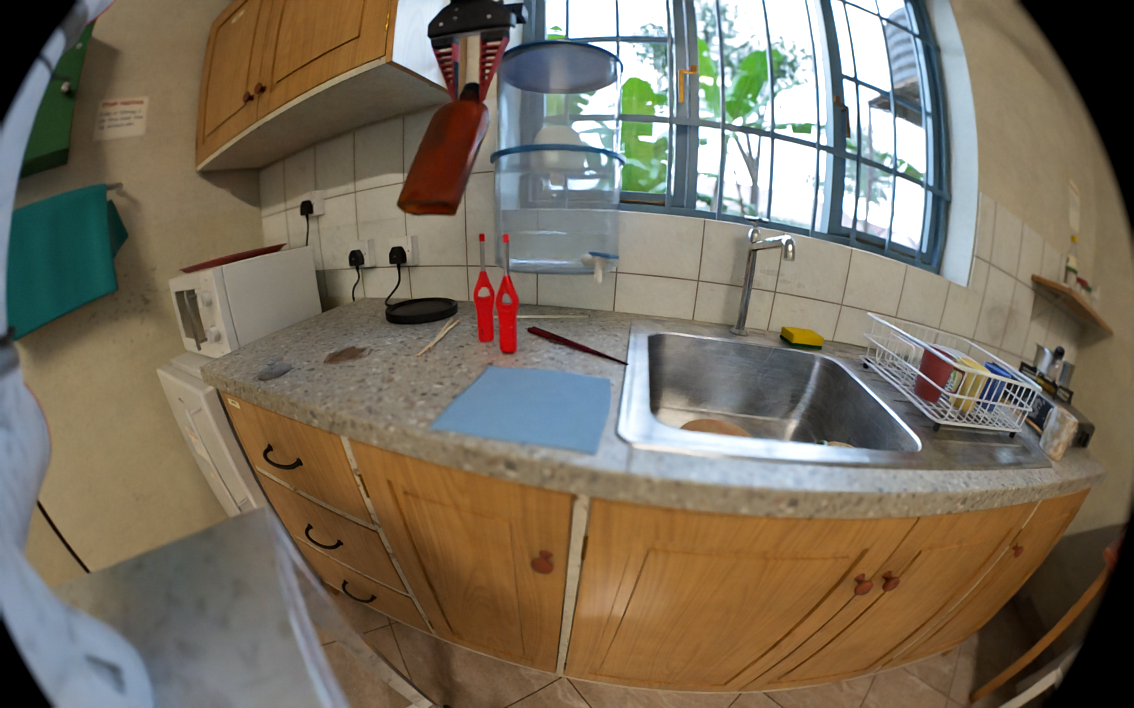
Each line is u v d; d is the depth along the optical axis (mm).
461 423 375
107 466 463
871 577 320
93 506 378
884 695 404
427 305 825
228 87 502
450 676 718
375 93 567
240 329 642
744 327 687
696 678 548
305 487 574
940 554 268
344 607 868
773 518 320
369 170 835
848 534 301
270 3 367
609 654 552
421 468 426
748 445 333
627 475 308
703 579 388
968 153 354
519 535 442
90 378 417
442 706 584
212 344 644
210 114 552
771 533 328
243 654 116
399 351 578
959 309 520
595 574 429
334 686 139
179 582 139
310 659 133
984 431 291
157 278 634
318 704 107
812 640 408
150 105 370
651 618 456
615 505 364
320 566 793
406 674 701
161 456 688
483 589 534
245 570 176
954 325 542
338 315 824
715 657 486
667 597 422
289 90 486
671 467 310
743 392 686
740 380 679
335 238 960
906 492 231
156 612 105
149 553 146
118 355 522
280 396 418
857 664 435
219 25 395
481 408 407
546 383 471
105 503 430
